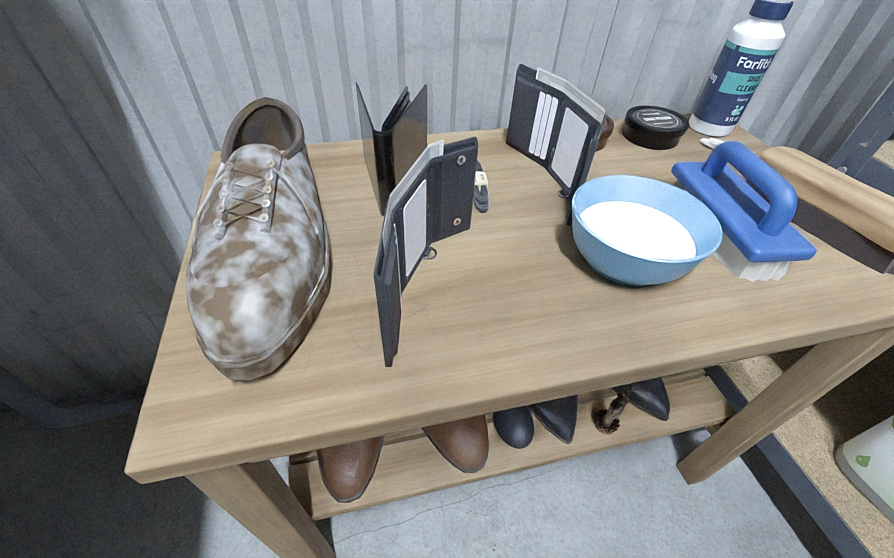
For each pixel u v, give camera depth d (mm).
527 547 657
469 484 720
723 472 748
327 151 500
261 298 259
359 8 462
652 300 349
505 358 304
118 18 410
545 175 479
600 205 394
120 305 673
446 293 346
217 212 285
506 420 591
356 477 523
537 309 338
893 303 355
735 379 743
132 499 686
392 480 558
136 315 697
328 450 540
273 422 265
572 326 327
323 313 327
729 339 323
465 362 300
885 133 477
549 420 600
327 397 278
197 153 532
